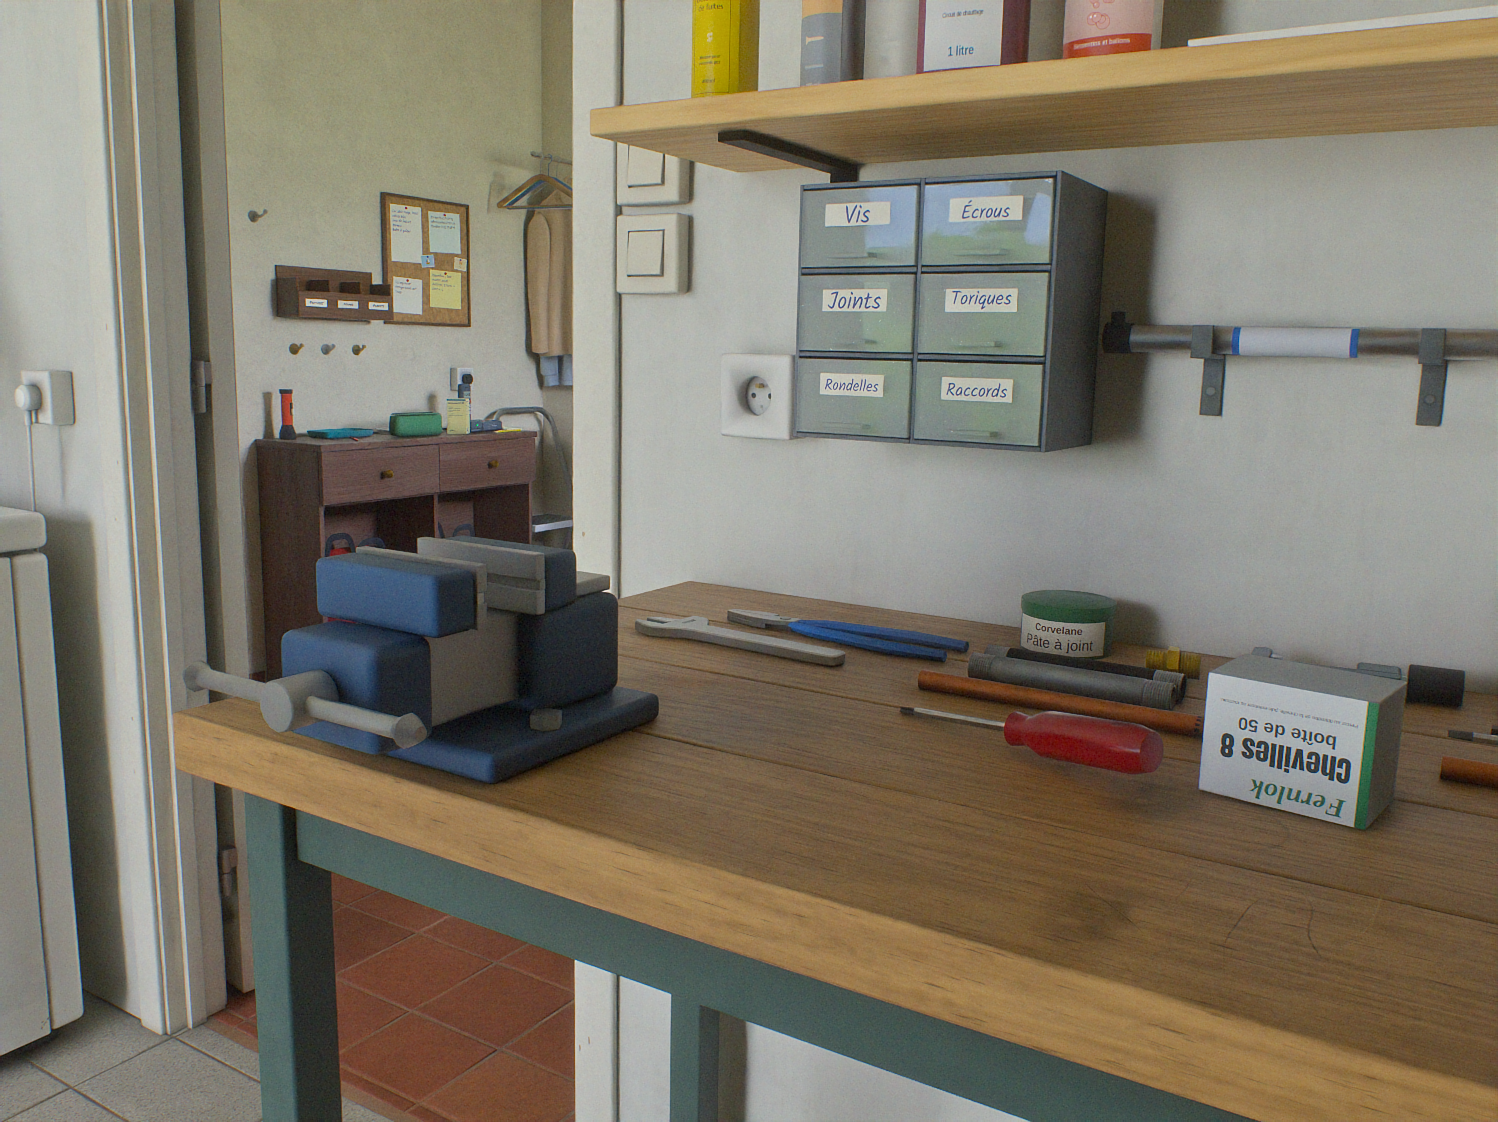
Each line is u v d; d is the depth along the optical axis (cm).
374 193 408.1
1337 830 64.1
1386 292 92.2
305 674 64.3
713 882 57.7
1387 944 51.5
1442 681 87.4
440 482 406.0
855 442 117.6
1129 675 89.0
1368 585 95.5
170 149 181.3
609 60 125.4
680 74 122.6
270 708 63.3
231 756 76.8
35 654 183.1
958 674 94.1
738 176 120.6
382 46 404.1
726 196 121.6
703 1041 129.4
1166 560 103.5
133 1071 187.1
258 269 373.6
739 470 125.0
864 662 97.1
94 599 192.1
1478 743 79.8
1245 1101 45.7
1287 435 97.2
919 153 106.4
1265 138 94.8
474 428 428.3
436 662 68.7
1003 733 79.5
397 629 67.2
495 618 72.5
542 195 477.0
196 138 186.1
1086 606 98.9
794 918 55.5
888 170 112.2
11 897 183.7
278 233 378.2
